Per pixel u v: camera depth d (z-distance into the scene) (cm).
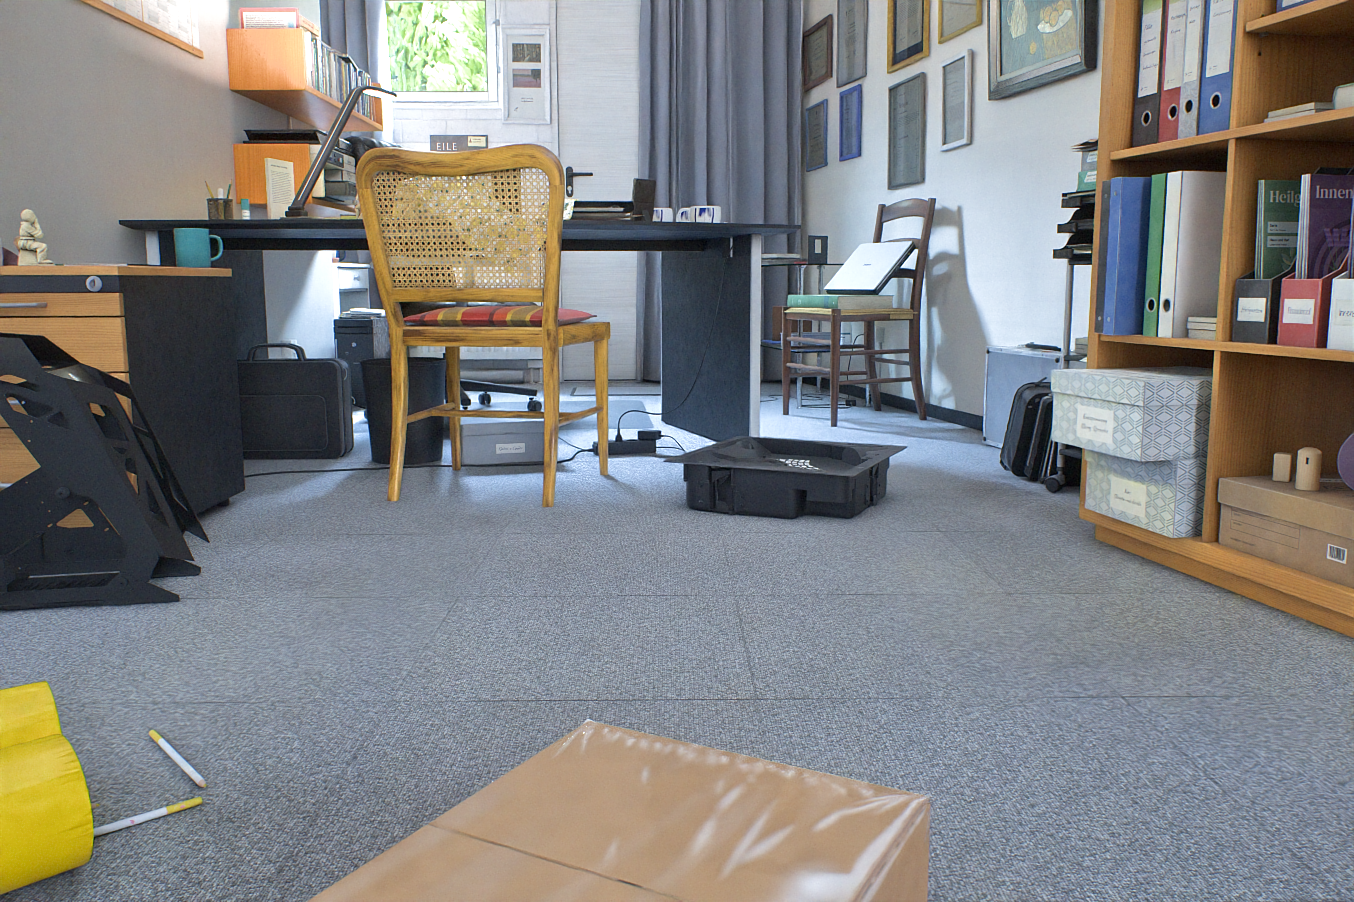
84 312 220.2
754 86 580.8
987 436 376.6
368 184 273.3
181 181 350.7
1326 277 177.0
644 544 237.1
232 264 370.9
